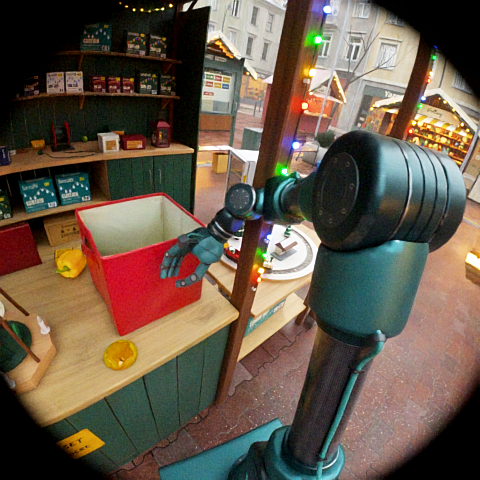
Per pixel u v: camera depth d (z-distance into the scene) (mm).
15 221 1578
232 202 492
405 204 166
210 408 1263
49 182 1683
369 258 187
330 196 212
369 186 164
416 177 163
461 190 173
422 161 168
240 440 525
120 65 1907
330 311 213
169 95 2182
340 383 232
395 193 160
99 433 638
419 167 166
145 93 2029
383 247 181
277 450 300
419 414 1342
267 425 562
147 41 1828
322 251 225
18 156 1556
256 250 655
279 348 1659
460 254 3436
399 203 163
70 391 495
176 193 2435
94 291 755
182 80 2189
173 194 2418
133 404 685
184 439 1110
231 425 1206
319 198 233
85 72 1755
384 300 189
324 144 6318
